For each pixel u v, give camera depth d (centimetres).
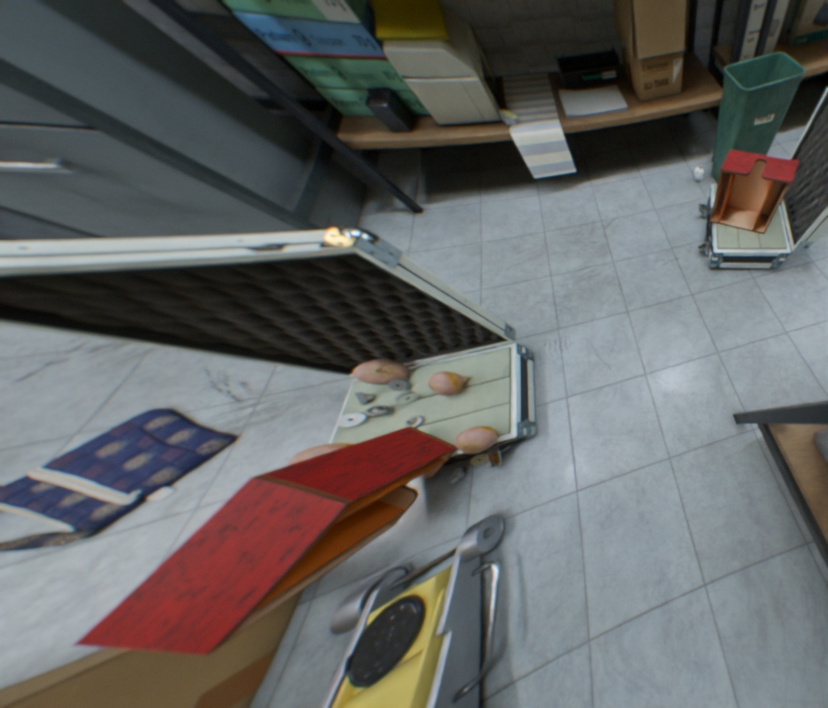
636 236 91.5
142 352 70.9
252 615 36.8
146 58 68.3
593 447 58.5
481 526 47.2
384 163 108.8
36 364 69.7
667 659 44.0
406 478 43.1
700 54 115.9
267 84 67.4
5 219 70.4
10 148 60.4
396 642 39.0
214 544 32.9
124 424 61.8
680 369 67.3
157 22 88.4
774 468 56.1
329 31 72.7
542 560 49.6
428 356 59.3
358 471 37.8
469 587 44.8
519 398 56.8
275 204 72.0
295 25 71.6
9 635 50.3
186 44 91.3
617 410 62.4
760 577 48.1
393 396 55.6
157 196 67.9
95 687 37.3
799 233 74.4
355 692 38.3
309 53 74.8
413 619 39.8
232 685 43.6
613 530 51.3
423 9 79.6
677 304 77.3
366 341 51.0
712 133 121.3
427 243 89.5
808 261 84.4
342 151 78.4
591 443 58.9
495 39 97.4
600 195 102.2
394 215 95.5
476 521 52.7
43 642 49.7
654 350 70.0
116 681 38.0
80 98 59.1
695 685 42.9
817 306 76.1
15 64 56.0
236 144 74.0
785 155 111.8
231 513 32.6
